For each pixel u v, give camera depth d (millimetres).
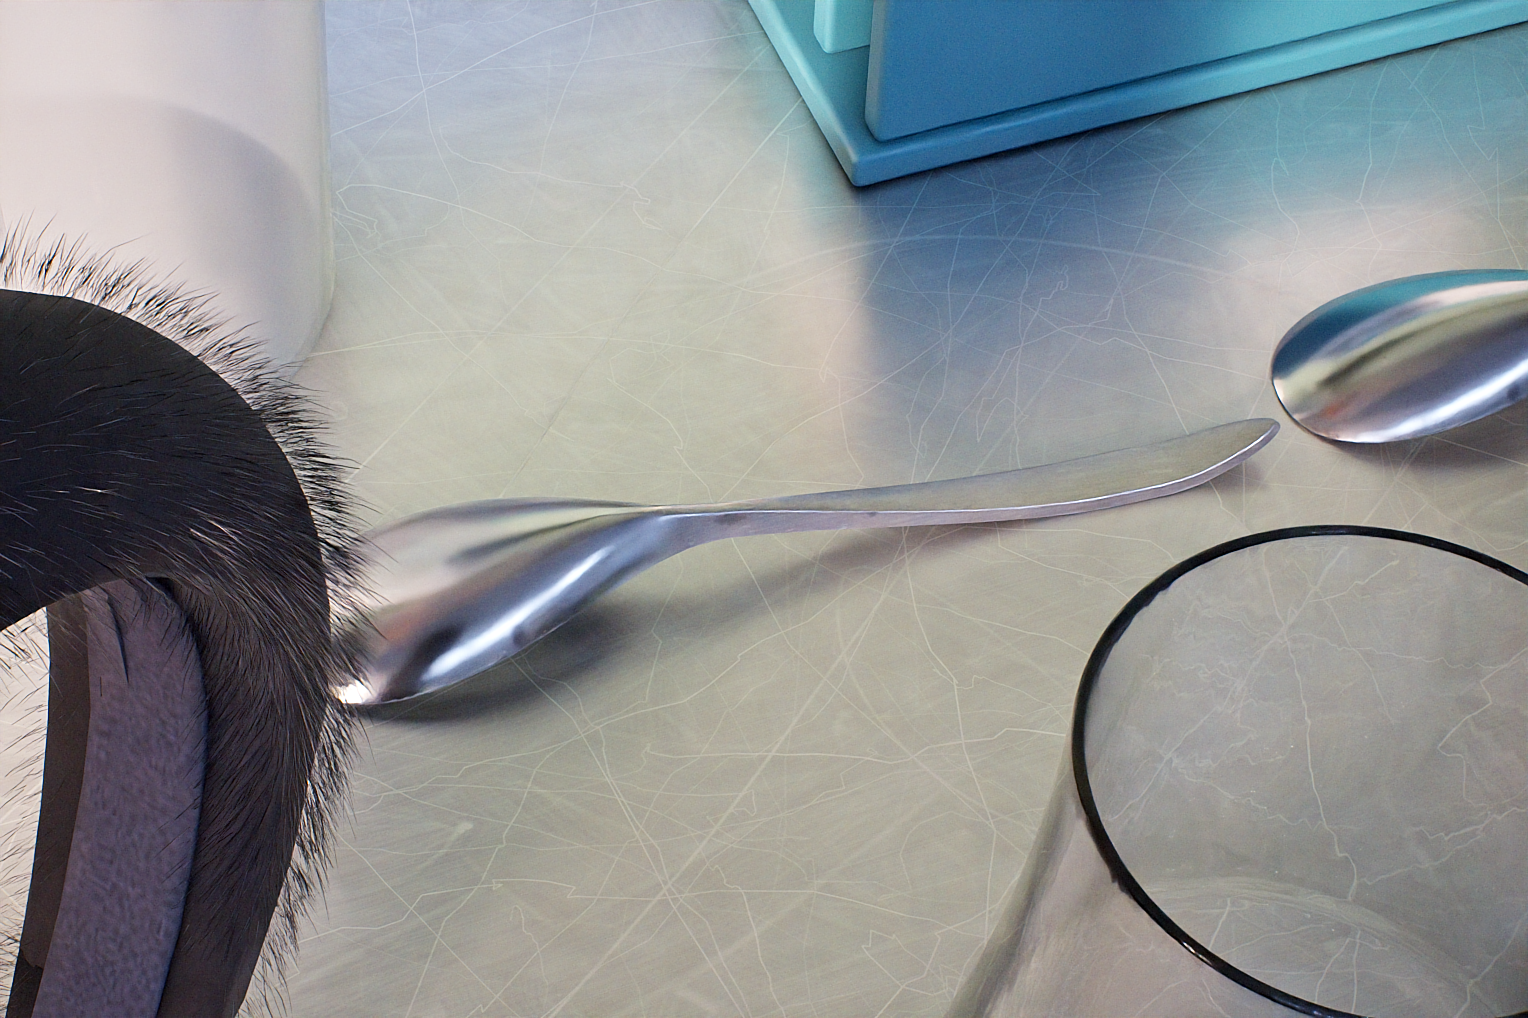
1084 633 494
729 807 470
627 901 458
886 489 503
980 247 552
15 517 294
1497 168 569
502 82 576
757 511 492
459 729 478
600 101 574
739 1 594
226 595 339
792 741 478
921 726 481
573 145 566
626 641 490
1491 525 512
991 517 506
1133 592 500
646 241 550
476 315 536
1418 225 559
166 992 397
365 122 568
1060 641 493
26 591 297
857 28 568
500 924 455
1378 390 520
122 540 309
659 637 491
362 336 532
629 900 458
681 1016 445
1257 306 544
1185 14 560
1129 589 500
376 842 463
